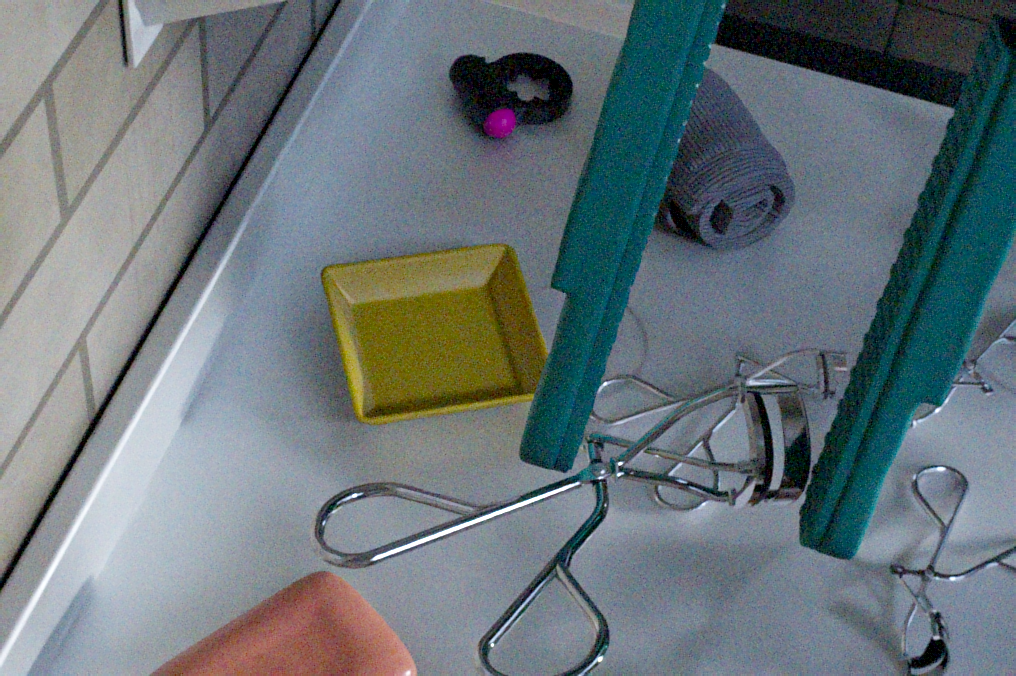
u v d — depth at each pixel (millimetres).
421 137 962
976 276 406
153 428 808
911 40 2326
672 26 393
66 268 711
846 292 920
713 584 815
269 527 817
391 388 860
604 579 813
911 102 1003
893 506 846
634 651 793
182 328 815
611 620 801
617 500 838
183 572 801
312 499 827
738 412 872
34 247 677
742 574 820
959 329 411
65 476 773
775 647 799
